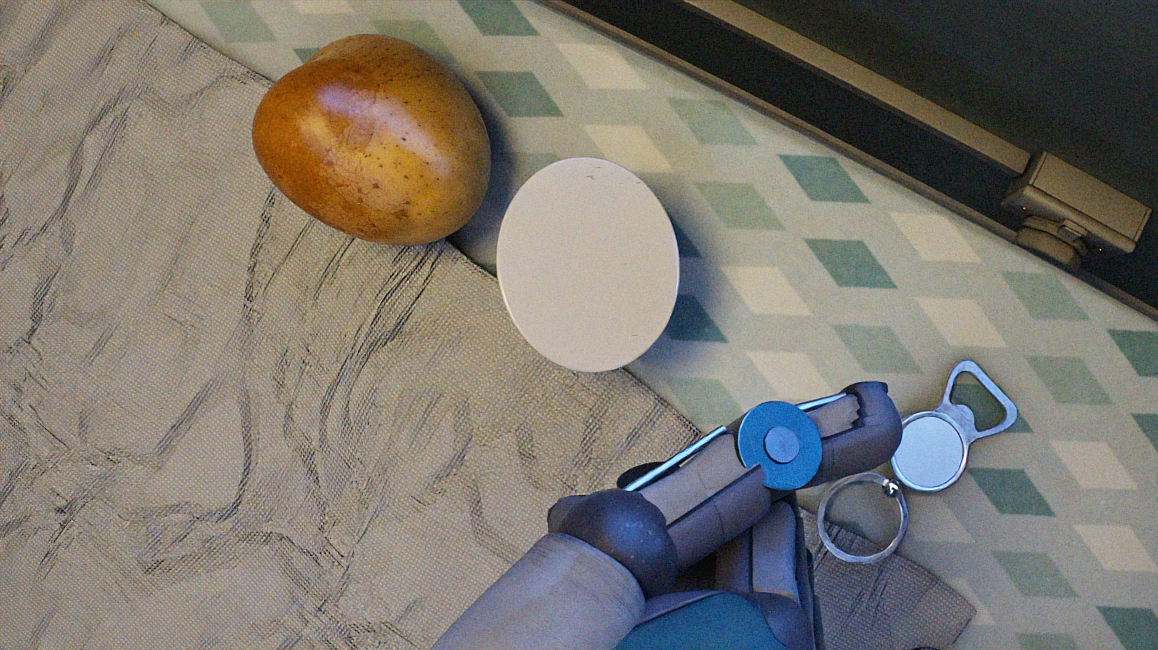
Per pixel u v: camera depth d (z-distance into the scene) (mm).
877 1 755
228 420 522
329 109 449
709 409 502
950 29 732
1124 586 484
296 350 519
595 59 507
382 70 460
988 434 485
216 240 523
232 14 524
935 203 497
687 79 505
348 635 517
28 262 533
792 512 267
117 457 528
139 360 527
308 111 449
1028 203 899
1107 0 561
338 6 519
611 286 441
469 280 508
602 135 507
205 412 523
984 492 491
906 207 494
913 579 492
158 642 526
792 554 256
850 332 496
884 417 254
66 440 530
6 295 534
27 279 533
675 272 442
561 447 507
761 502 243
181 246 525
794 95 1165
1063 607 487
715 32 1076
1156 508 483
